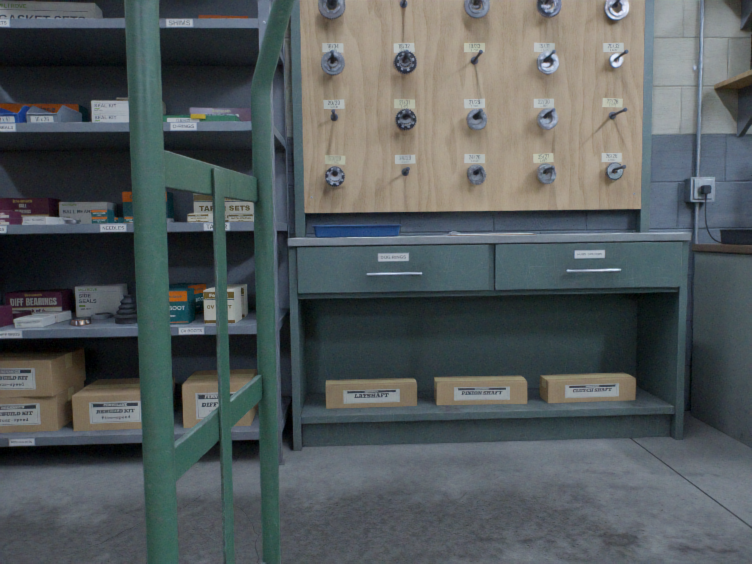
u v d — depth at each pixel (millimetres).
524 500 1799
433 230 2551
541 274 2203
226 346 694
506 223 2561
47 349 2307
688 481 1924
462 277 2192
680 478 1942
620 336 2588
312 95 2423
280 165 2477
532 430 2307
